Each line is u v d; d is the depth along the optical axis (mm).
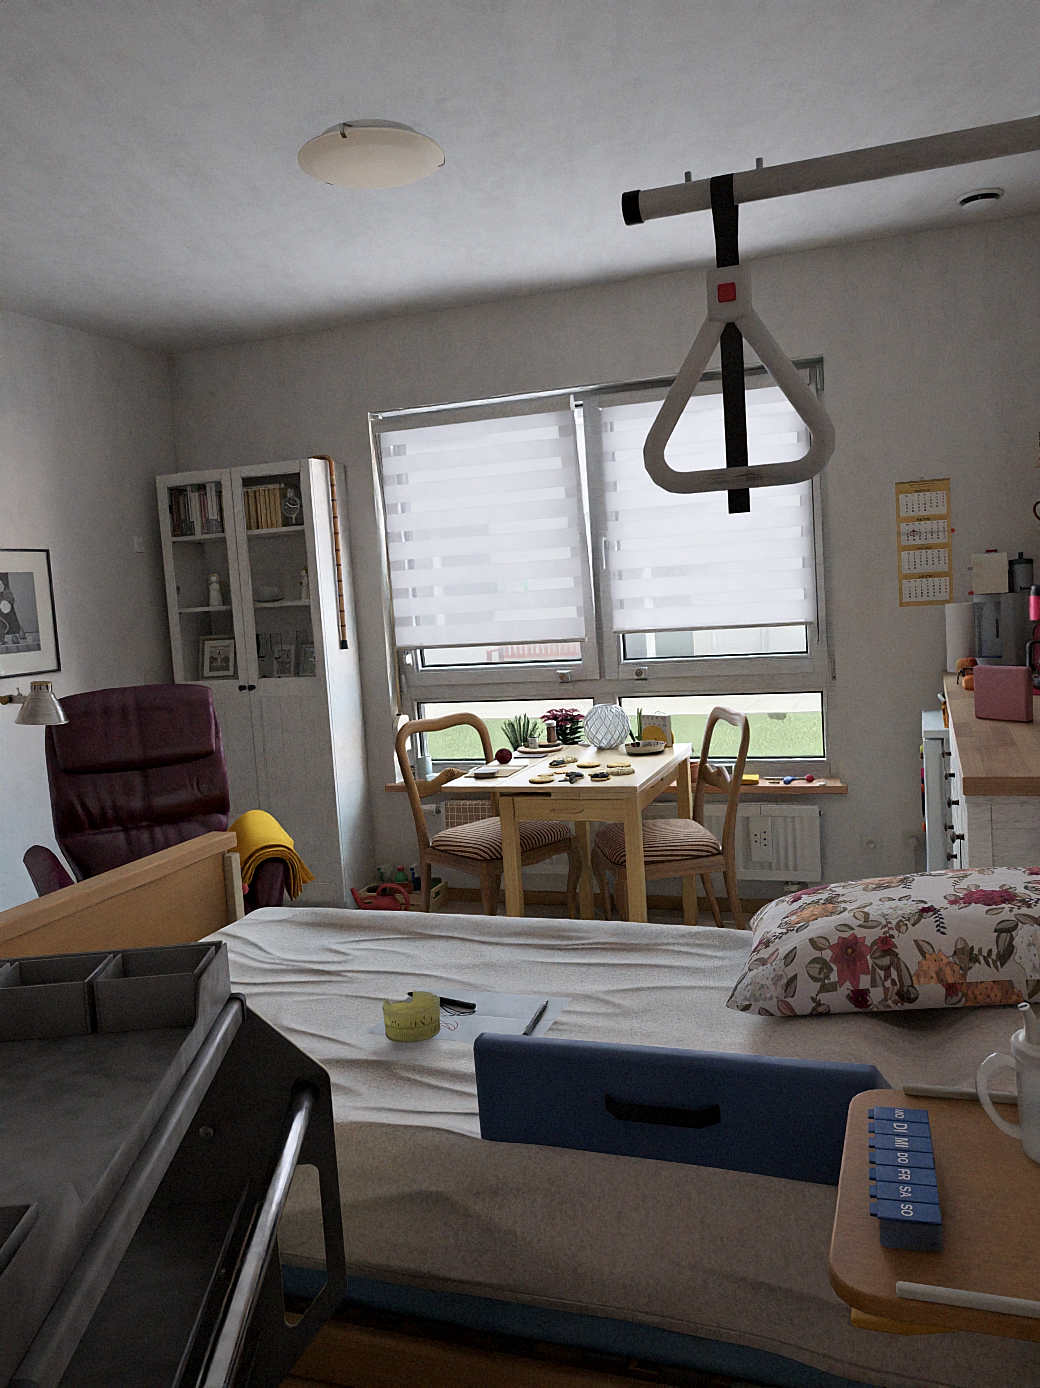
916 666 4258
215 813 4083
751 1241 1243
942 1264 822
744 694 4641
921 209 3831
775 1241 1236
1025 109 3028
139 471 5051
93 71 2477
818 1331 1181
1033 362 4011
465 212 3560
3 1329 637
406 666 5101
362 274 4169
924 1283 801
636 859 3622
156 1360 1018
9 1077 1061
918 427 4166
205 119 2758
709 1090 1299
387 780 5098
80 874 3839
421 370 4828
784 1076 1264
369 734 5105
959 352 4091
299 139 2914
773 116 2965
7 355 4337
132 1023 1156
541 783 3741
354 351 4927
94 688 4734
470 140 2993
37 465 4467
